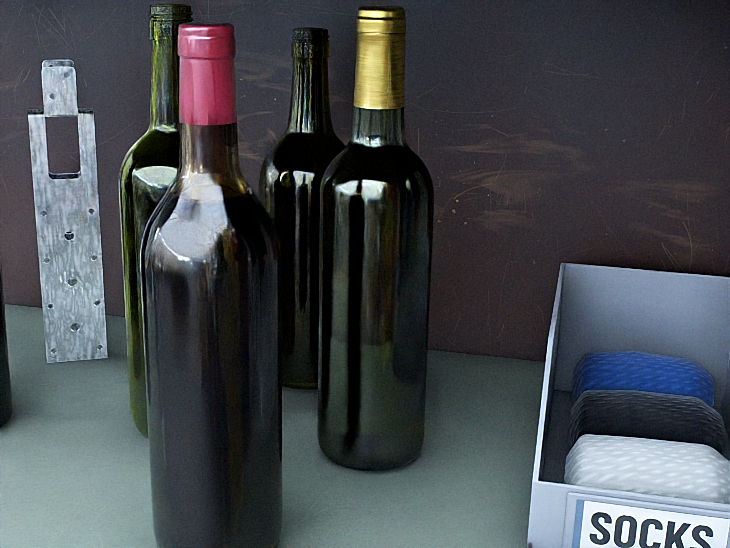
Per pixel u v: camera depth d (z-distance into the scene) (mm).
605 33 792
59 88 775
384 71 622
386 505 646
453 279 880
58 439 721
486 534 616
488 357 886
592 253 845
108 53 892
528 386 829
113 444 716
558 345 801
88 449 708
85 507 635
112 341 902
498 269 868
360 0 828
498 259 866
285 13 846
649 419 659
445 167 853
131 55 888
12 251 974
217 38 499
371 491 663
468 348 895
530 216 848
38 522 617
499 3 804
